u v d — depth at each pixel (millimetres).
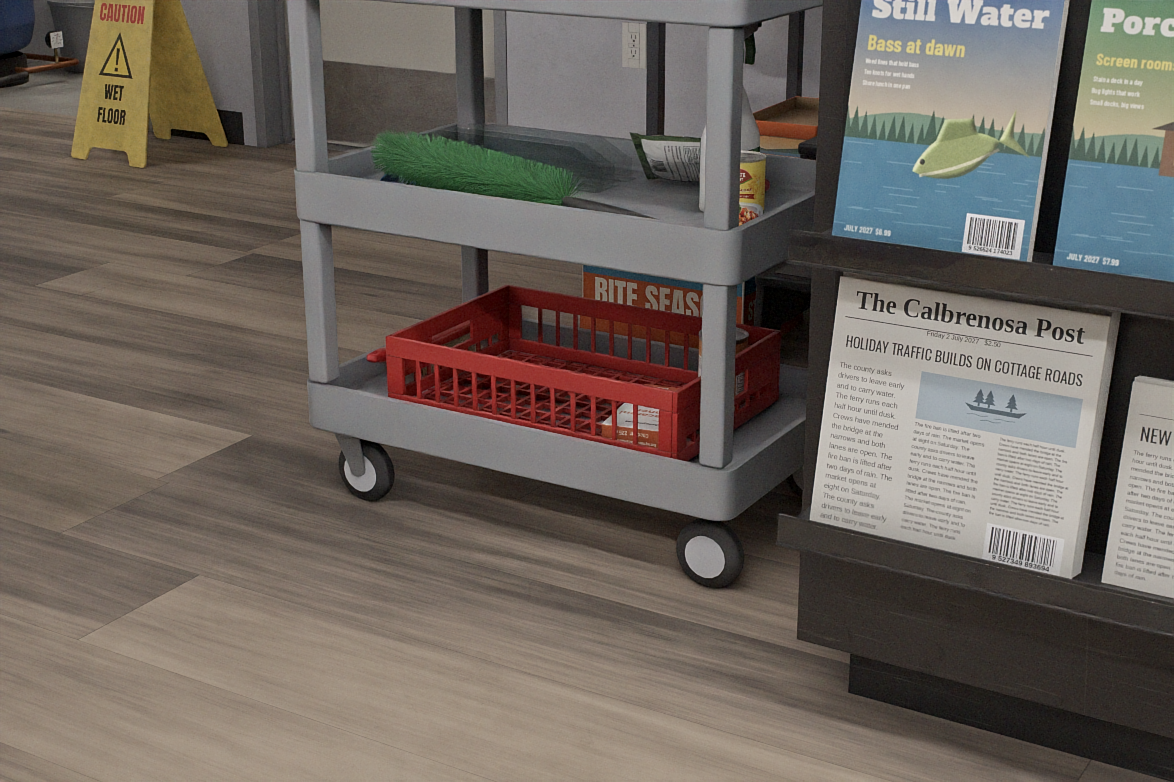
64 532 2620
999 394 1808
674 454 2417
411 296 3789
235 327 3584
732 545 2385
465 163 2484
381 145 2563
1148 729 1901
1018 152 1736
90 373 3314
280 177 4910
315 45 2492
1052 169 1774
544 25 4659
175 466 2868
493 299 2856
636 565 2501
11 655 2256
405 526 2635
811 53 4281
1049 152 1770
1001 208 1750
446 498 2735
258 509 2698
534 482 2795
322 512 2686
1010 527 1815
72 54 6619
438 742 2048
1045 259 1778
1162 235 1676
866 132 1816
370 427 2620
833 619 2073
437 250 4152
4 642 2289
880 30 1798
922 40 1776
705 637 2292
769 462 2418
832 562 2051
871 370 1878
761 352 2600
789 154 3697
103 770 1994
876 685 2127
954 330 1826
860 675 2135
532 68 4718
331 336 2638
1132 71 1677
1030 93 1725
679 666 2218
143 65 5012
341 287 3859
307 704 2133
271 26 5223
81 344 3483
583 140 2793
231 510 2695
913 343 1851
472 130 2868
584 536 2597
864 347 1879
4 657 2251
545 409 2675
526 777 1976
